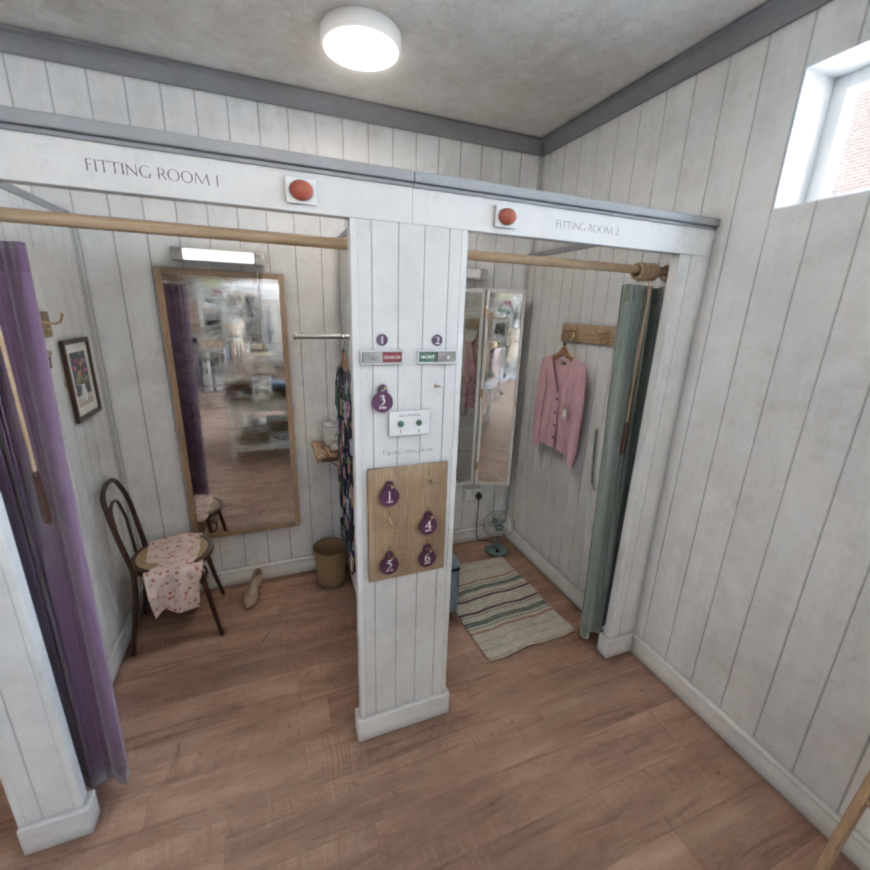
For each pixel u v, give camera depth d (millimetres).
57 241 1801
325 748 1709
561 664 2157
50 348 1674
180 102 1961
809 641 1485
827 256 1358
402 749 1715
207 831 1428
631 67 1814
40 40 1723
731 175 1615
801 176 1495
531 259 1553
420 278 1312
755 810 1541
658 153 1900
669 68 1779
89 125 933
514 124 2397
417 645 1724
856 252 1291
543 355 2747
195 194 1048
